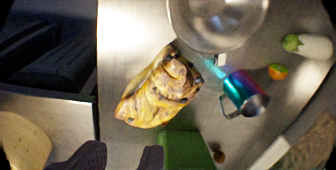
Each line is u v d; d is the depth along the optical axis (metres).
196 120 0.545
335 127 0.228
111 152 0.606
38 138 0.463
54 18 1.082
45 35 0.929
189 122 0.547
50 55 0.774
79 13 1.090
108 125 0.518
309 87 0.468
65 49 0.876
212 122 0.559
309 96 0.465
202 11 0.342
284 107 0.558
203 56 0.407
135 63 0.400
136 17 0.337
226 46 0.329
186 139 0.530
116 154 0.617
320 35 0.351
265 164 0.623
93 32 1.182
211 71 0.436
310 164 0.266
